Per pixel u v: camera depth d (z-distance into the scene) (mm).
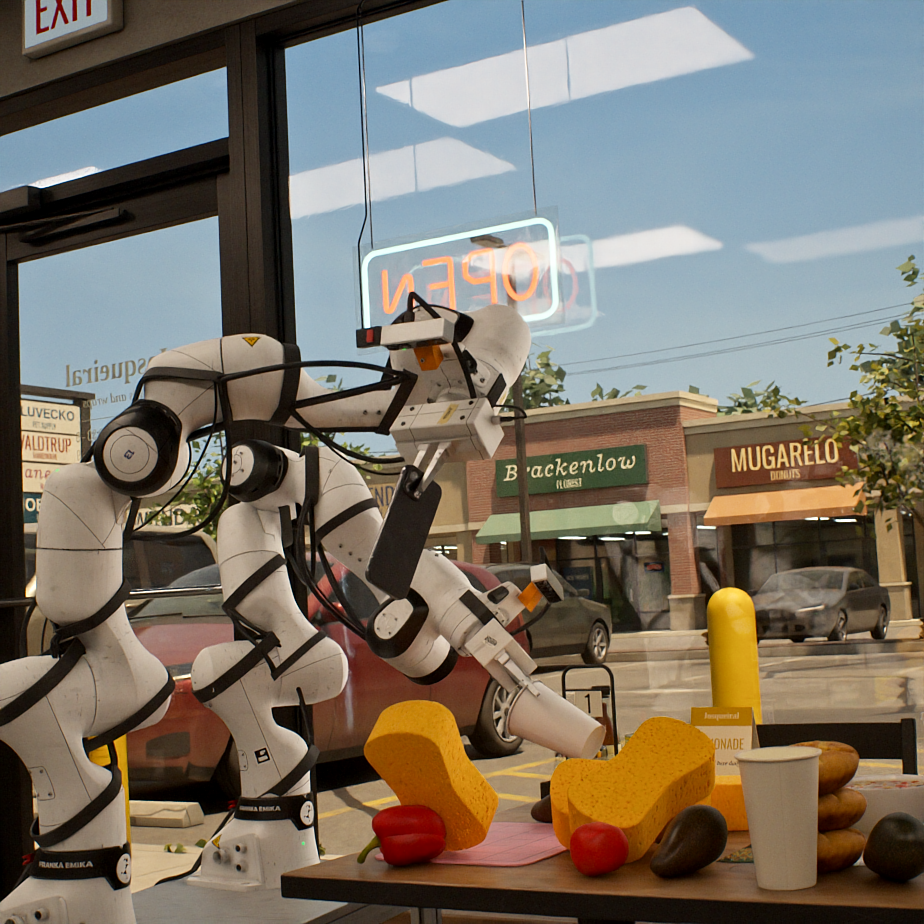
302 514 2353
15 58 3899
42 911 1869
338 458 2449
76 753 1891
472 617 2222
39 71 3848
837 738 2574
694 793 1781
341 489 2399
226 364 1916
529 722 2127
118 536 1949
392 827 1766
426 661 2301
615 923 1934
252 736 2368
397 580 1759
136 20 3676
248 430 3442
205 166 3602
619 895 1552
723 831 1644
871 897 1447
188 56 3604
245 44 3511
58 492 1916
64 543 1905
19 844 3853
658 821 1745
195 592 3487
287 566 3416
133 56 3697
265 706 2373
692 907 1509
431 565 2289
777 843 1512
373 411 2010
